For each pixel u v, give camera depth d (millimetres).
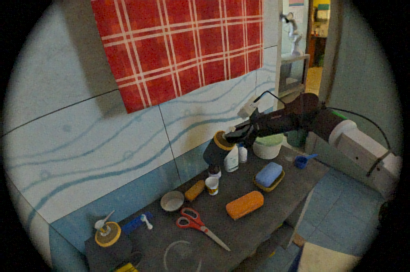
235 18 366
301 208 829
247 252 474
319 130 318
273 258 1064
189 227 563
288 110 370
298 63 3235
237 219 565
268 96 848
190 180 737
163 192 684
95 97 421
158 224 584
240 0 359
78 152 444
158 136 573
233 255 472
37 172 395
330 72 1320
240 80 694
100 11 236
